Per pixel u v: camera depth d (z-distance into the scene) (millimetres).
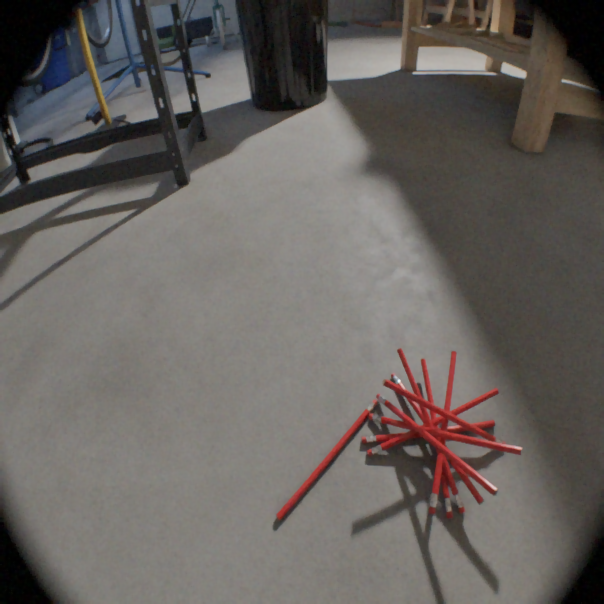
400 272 623
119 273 692
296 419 438
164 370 508
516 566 301
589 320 508
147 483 391
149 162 910
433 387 454
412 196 815
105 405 470
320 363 496
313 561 327
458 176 880
